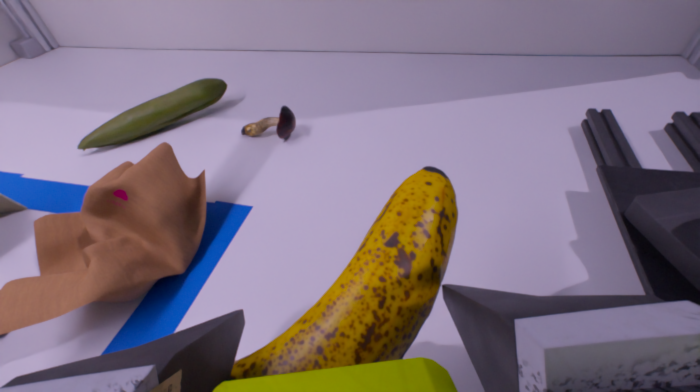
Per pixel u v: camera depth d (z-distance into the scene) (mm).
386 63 501
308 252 269
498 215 279
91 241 285
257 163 356
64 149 408
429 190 143
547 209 279
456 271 245
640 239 221
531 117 373
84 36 652
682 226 207
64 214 282
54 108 489
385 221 138
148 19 593
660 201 222
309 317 125
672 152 314
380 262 128
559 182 299
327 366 113
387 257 129
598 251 247
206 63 561
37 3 630
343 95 444
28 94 530
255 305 240
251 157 365
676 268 205
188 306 243
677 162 305
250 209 308
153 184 257
